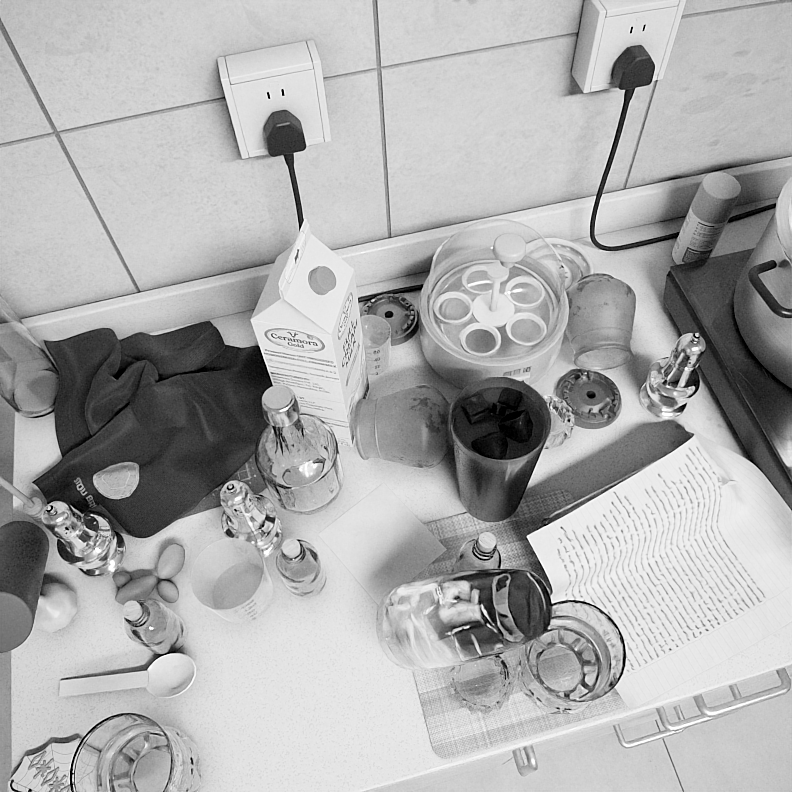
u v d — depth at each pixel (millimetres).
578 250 885
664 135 831
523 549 715
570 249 891
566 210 870
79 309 817
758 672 649
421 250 867
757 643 662
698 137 847
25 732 644
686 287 805
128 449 784
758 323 727
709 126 835
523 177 834
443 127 745
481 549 616
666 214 922
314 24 616
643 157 853
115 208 727
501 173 820
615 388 792
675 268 819
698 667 653
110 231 750
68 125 637
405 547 720
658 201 897
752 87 799
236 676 664
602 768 1317
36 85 598
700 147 862
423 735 633
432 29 648
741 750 1322
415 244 855
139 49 595
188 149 691
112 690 654
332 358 635
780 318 692
